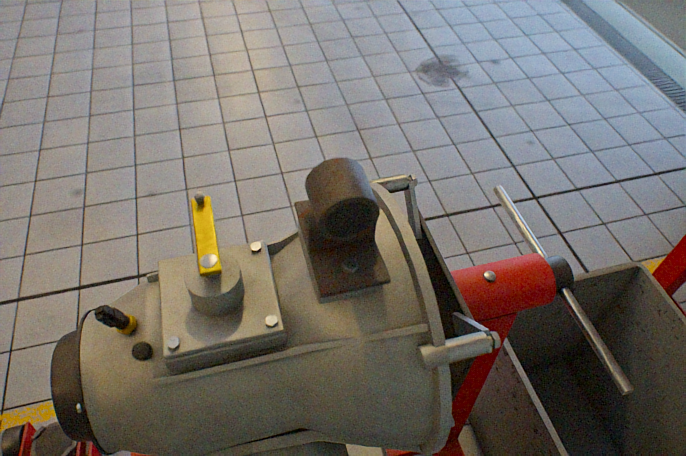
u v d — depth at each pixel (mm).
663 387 1285
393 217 639
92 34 2840
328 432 678
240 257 653
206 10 3044
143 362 598
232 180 2147
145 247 1910
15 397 1537
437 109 2496
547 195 2145
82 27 2884
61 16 2956
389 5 3147
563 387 1604
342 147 2299
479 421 1441
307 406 639
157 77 2598
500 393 1253
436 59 2778
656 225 2053
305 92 2553
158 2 3089
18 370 1592
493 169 2237
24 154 2211
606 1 3266
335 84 2604
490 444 1395
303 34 2902
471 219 2046
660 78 2736
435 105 2516
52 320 1705
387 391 604
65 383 624
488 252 1942
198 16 2997
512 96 2582
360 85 2604
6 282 1795
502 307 774
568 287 809
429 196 2120
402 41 2885
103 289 1788
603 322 1459
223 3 3104
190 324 590
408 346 594
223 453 680
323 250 589
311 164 2222
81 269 1839
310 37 2884
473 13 3114
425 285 590
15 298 1756
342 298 597
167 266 641
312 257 582
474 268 793
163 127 2351
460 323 662
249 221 2006
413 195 757
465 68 2730
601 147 2350
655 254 1958
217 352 583
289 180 2156
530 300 782
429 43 2880
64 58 2684
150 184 2118
